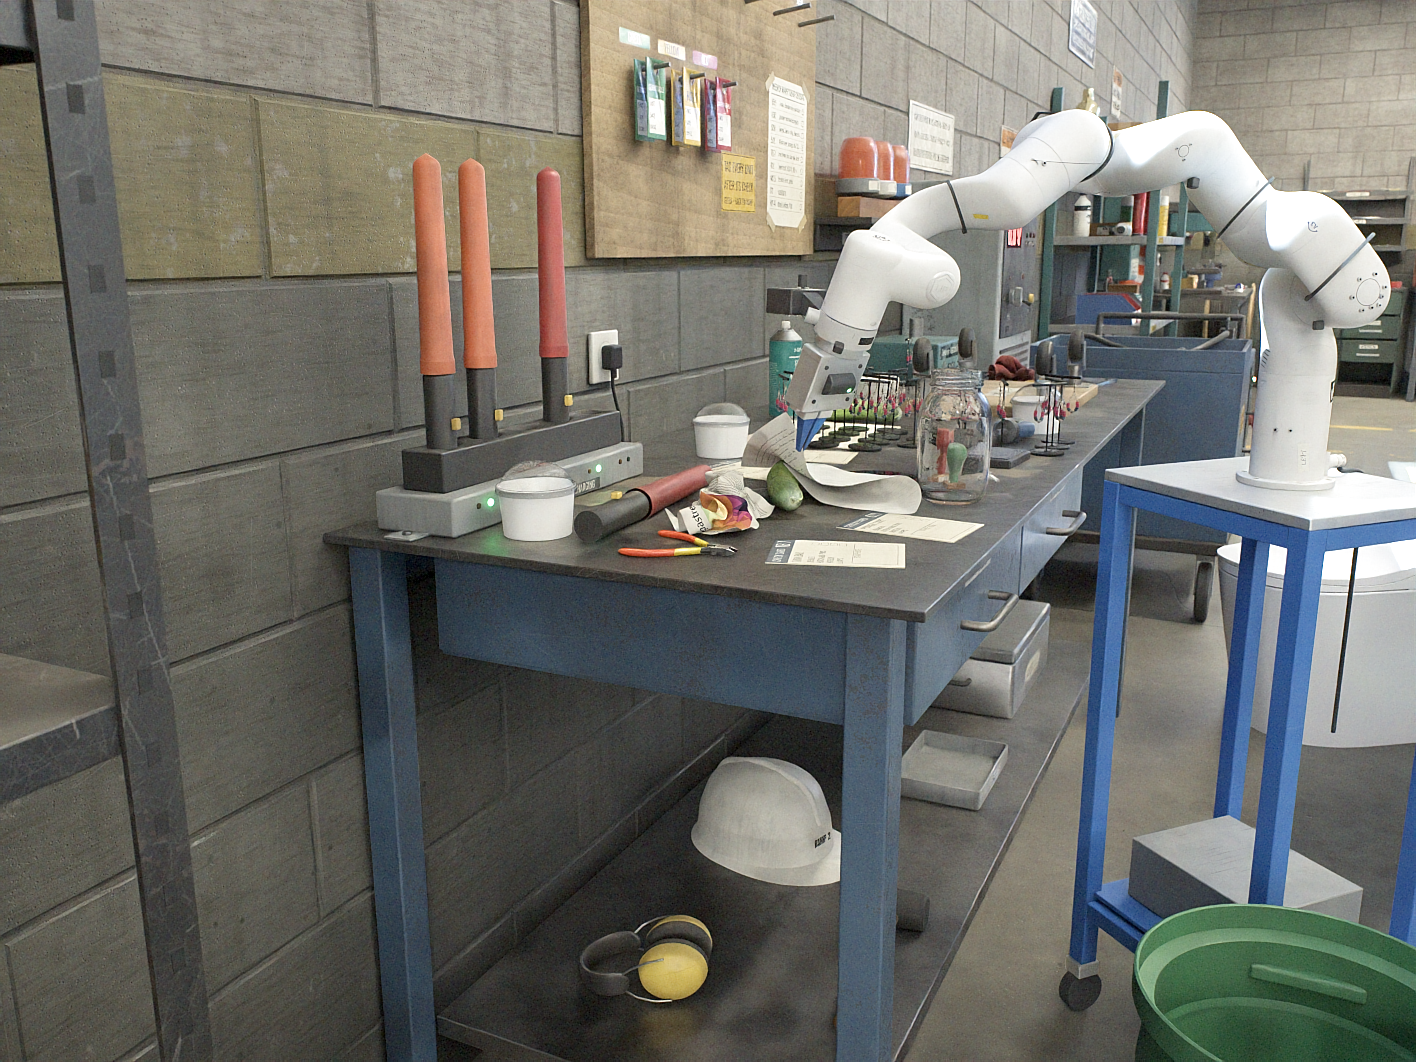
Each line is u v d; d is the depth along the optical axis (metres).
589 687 2.056
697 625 1.327
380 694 1.493
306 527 1.417
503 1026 1.620
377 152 1.463
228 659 1.330
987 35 4.031
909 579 1.223
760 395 2.597
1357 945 1.351
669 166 2.086
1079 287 6.202
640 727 2.241
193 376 1.250
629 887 1.971
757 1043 1.582
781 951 1.789
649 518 1.507
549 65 1.770
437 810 1.703
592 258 1.929
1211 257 10.620
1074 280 6.046
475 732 1.768
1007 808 2.241
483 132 1.647
